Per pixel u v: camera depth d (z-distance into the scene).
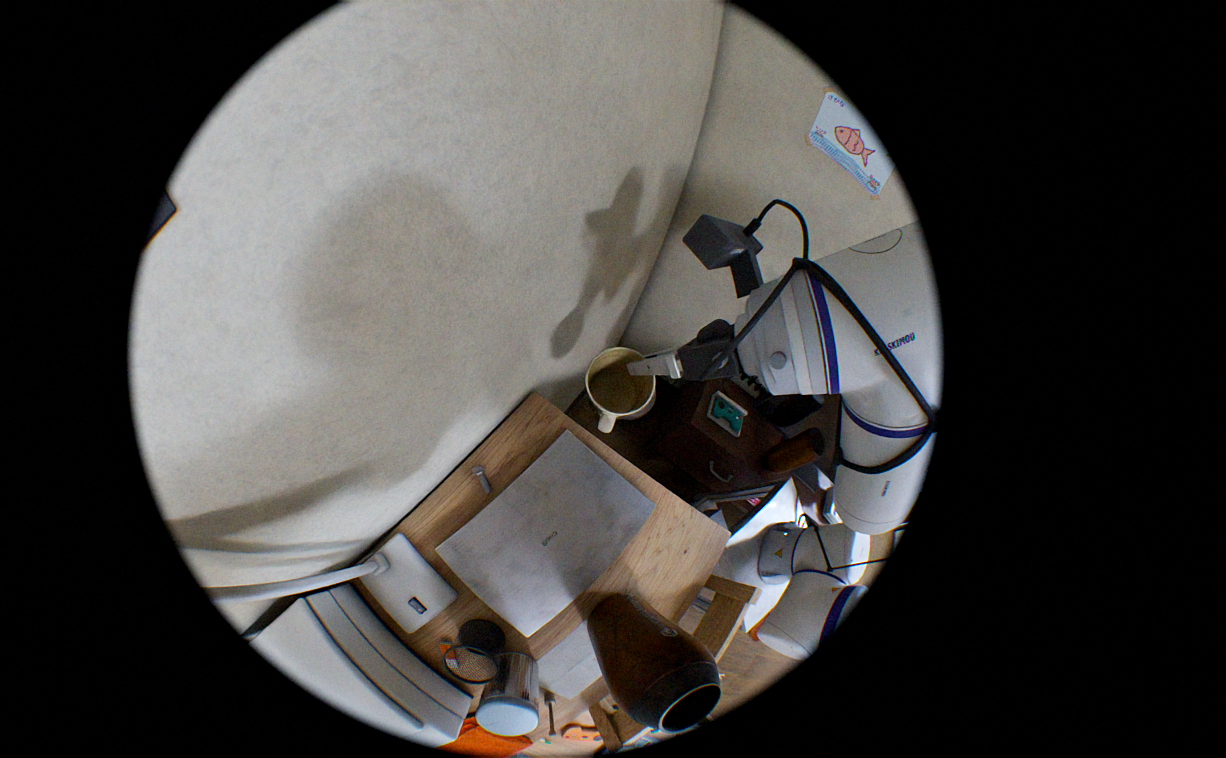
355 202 0.079
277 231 0.055
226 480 0.056
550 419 0.449
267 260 0.057
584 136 0.160
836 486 0.080
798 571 0.164
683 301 0.867
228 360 0.054
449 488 0.370
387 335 0.145
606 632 0.162
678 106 0.227
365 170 0.072
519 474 0.390
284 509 0.110
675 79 0.165
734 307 0.706
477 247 0.164
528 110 0.108
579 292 0.382
